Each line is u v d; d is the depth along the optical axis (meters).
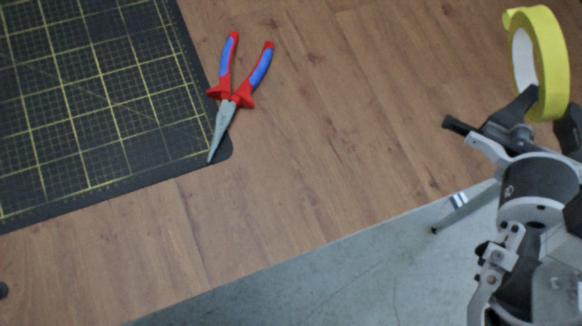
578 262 0.295
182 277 0.545
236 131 0.618
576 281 0.299
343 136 0.629
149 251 0.552
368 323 1.309
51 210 0.556
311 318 1.301
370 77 0.667
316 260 1.361
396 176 0.615
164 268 0.547
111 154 0.588
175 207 0.574
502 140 0.398
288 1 0.704
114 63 0.636
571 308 0.299
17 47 0.632
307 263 1.355
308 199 0.593
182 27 0.667
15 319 0.513
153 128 0.606
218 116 0.601
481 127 0.412
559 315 0.299
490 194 1.093
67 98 0.611
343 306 1.320
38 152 0.581
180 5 0.684
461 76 0.682
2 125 0.590
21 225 0.547
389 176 0.614
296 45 0.676
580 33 0.731
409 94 0.663
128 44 0.649
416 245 1.403
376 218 0.592
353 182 0.607
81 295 0.528
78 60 0.633
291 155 0.613
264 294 1.313
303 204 0.590
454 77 0.680
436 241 1.413
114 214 0.564
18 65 0.622
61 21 0.653
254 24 0.683
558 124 0.448
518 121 0.411
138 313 0.526
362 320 1.311
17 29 0.642
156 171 0.585
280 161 0.608
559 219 0.345
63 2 0.664
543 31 0.409
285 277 1.335
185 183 0.586
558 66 0.404
